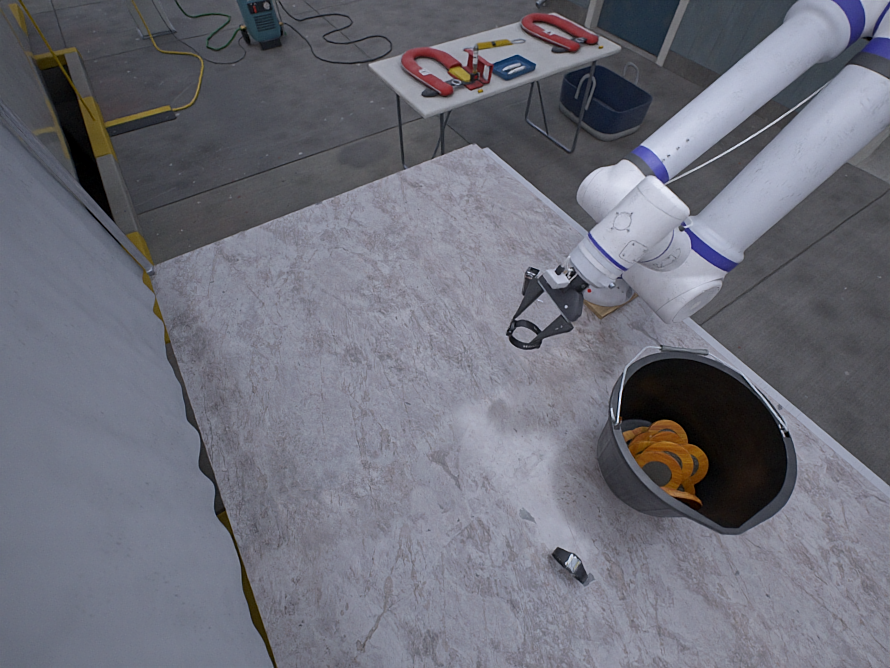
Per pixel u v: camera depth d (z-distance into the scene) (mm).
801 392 2080
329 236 1390
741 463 827
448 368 1115
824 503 936
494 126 3392
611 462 845
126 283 1108
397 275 1297
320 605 814
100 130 3116
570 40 2550
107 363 786
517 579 844
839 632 803
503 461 978
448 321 1202
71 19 4424
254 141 3220
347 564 854
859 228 2769
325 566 852
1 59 1593
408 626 798
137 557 562
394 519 903
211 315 1201
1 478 436
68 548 461
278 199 2841
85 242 982
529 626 801
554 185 2974
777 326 2306
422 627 797
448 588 833
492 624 802
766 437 782
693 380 876
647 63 4062
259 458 973
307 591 827
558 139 3301
